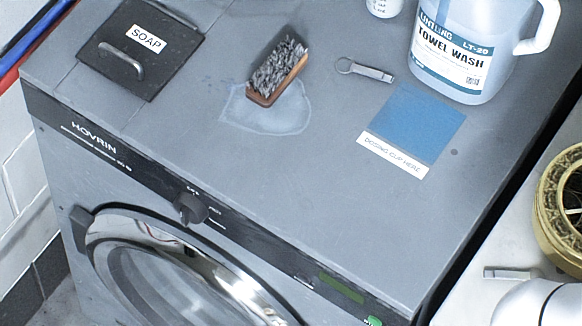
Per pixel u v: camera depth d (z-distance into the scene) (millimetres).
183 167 1918
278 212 1888
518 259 1864
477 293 1838
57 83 1980
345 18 2051
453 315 1821
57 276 2848
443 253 1865
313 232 1875
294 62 1963
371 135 1952
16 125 2297
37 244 2658
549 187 1843
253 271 2081
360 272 1848
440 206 1901
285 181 1912
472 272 1853
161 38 2012
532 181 1925
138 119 1954
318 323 2064
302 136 1948
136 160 1982
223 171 1917
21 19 2111
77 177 2200
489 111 1979
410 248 1868
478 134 1959
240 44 2022
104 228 2181
